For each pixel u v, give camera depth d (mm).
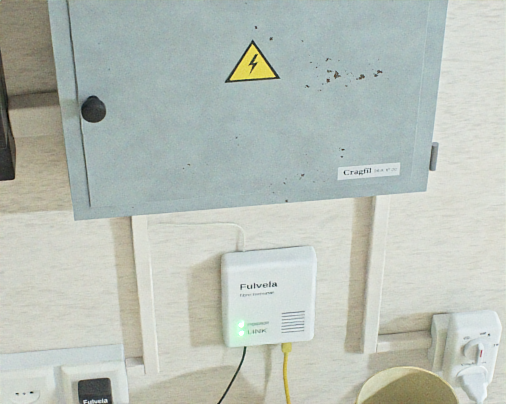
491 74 1463
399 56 1309
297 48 1287
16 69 1379
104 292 1621
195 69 1289
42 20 1341
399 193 1439
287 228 1586
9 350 1671
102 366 1659
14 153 1422
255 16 1255
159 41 1261
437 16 1284
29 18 1338
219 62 1287
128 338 1683
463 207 1599
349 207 1575
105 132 1328
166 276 1615
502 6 1401
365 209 1580
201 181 1389
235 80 1304
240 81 1305
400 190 1436
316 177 1405
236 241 1590
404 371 1575
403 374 1582
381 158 1399
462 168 1555
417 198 1579
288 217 1573
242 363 1716
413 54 1310
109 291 1621
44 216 1524
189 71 1290
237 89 1312
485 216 1614
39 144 1451
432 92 1348
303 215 1574
